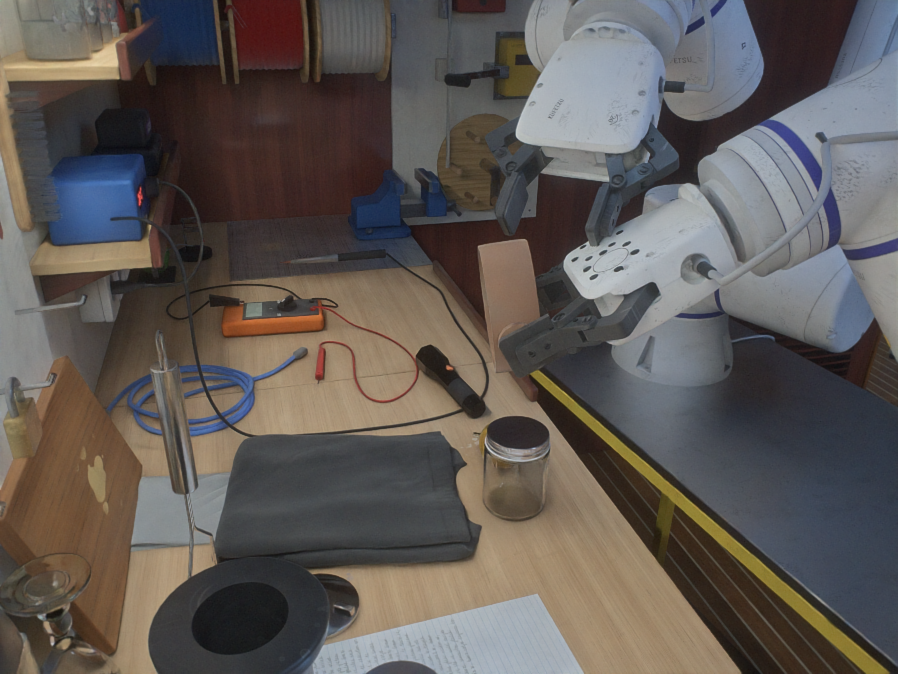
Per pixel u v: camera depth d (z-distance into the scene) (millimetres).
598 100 565
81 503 715
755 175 483
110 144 1159
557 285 589
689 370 1179
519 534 819
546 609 721
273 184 1836
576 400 1165
